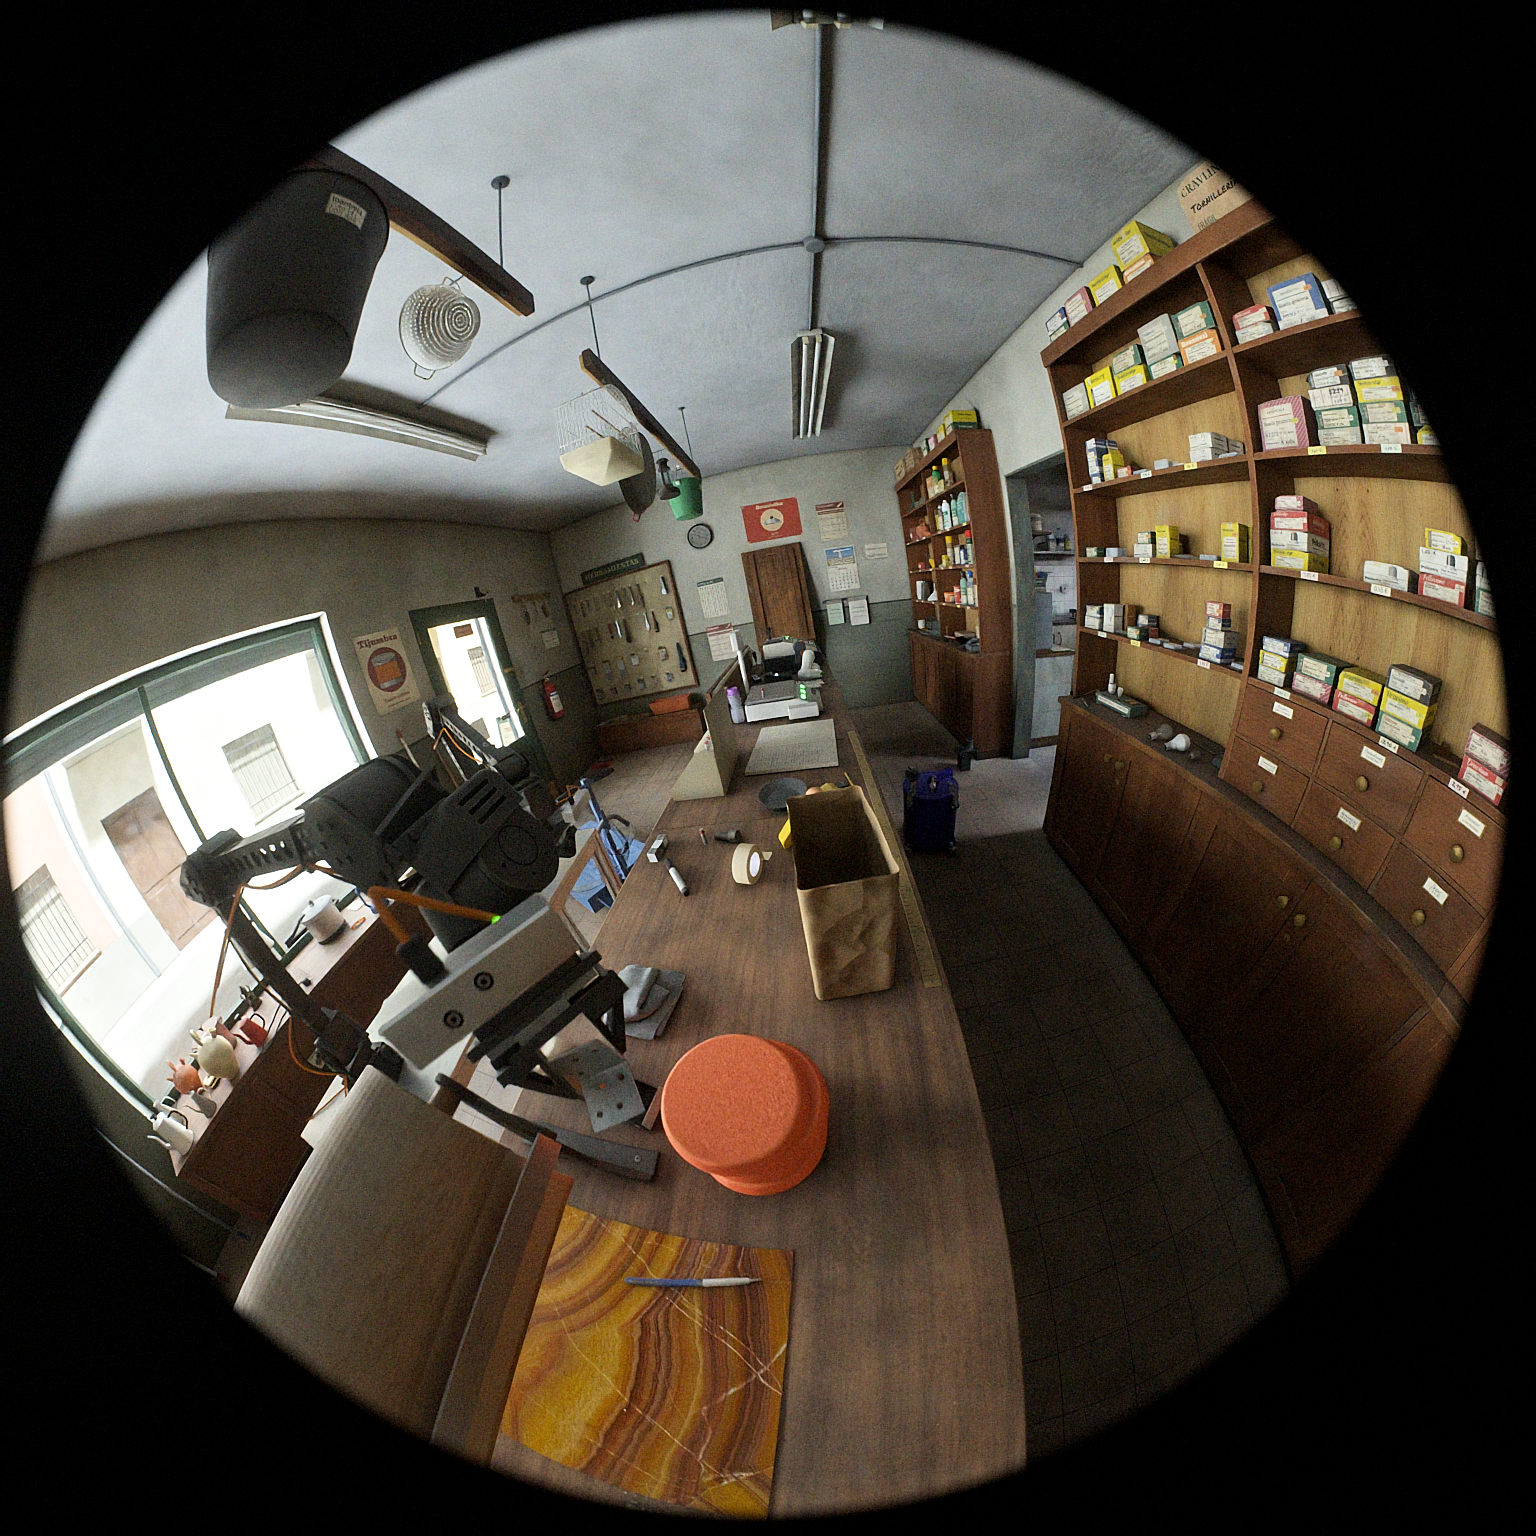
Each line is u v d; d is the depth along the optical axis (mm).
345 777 170
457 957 117
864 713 4233
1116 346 585
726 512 3594
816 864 641
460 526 2478
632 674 4456
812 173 328
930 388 1862
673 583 3948
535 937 131
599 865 1209
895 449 3110
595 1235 222
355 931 1276
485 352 844
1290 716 412
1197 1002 639
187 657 610
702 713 4503
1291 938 350
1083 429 923
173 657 516
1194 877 748
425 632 2235
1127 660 1268
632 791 3545
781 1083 289
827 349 1365
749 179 352
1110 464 836
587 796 767
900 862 732
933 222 476
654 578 3937
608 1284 169
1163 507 802
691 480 1998
